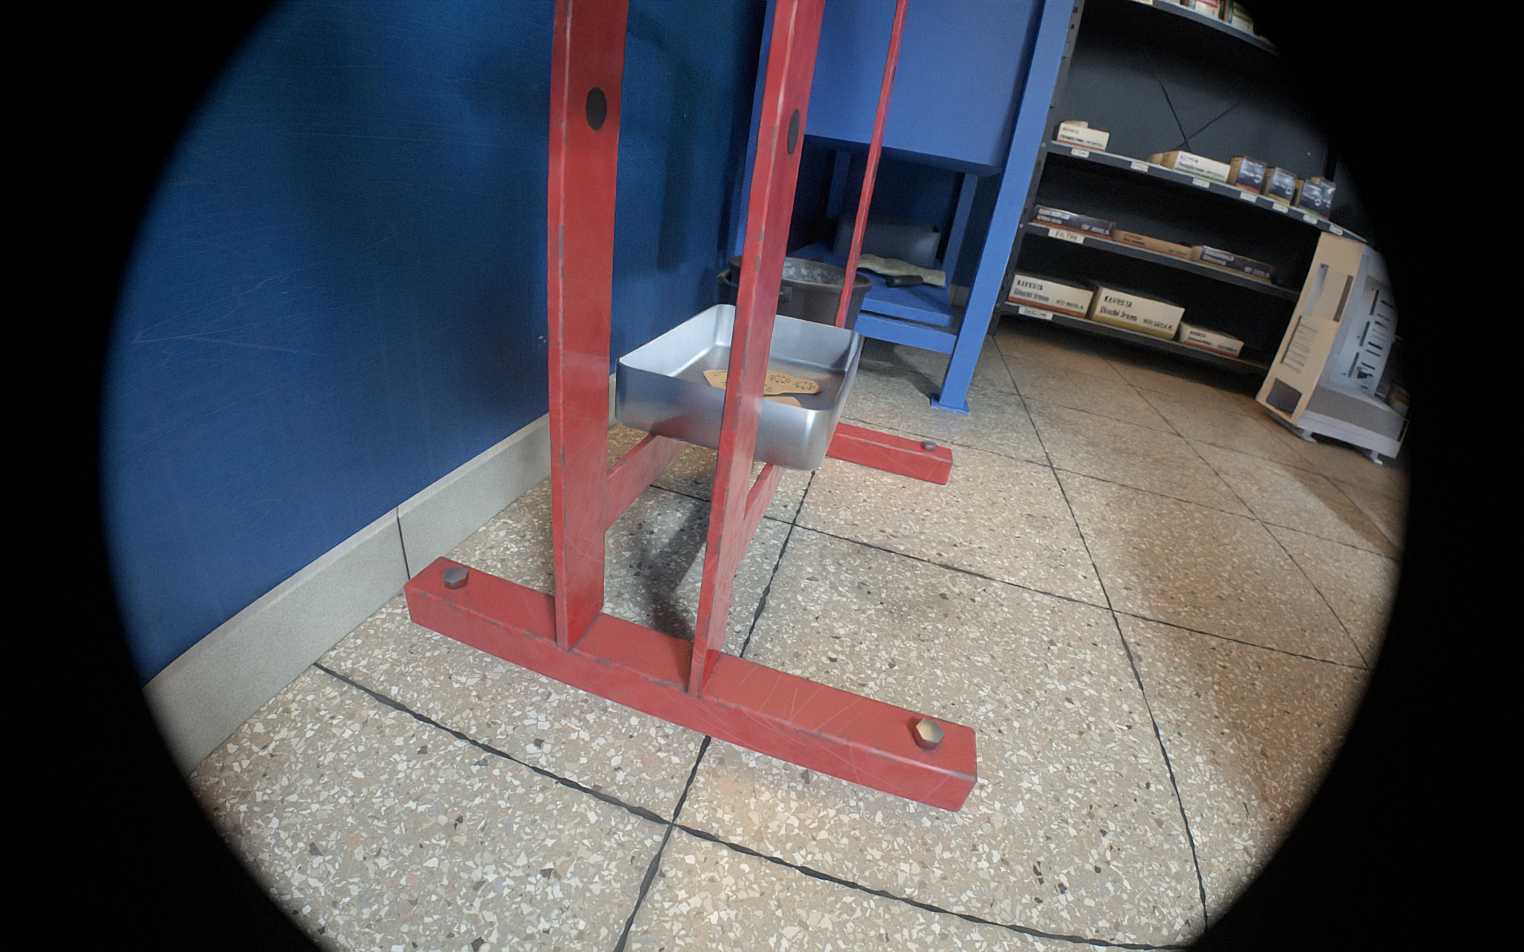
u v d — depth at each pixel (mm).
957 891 352
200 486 325
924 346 1173
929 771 392
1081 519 844
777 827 382
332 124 352
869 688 506
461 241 510
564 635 428
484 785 375
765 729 418
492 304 577
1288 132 1720
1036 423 1198
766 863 358
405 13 375
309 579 414
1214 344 1750
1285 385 1594
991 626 602
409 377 492
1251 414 1592
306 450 404
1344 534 933
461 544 598
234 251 312
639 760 413
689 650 459
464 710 425
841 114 1078
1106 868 370
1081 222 1728
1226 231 1936
